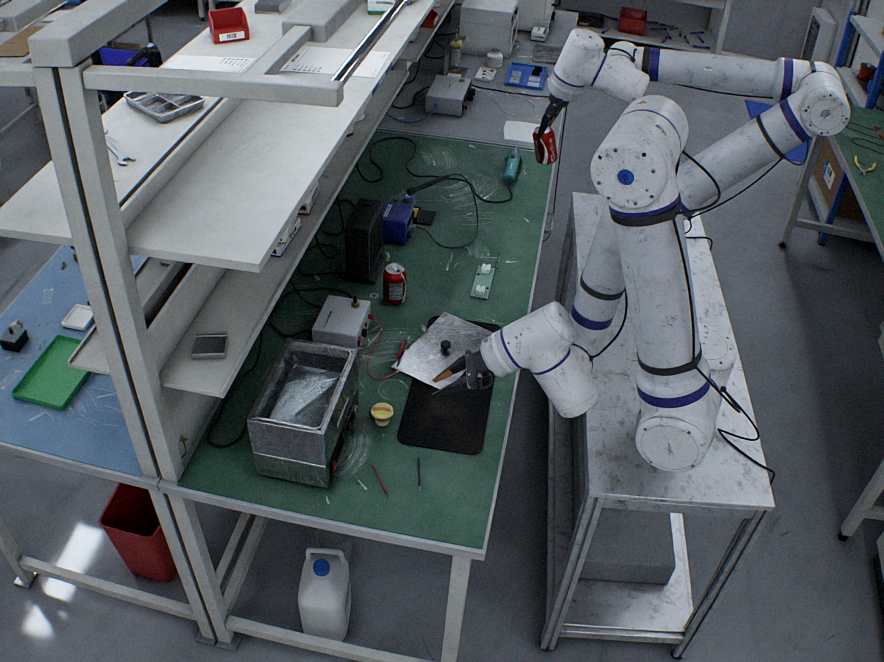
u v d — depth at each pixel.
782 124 1.986
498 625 2.400
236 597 2.310
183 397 1.763
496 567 2.559
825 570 2.557
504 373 1.767
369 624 2.385
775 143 2.019
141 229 1.413
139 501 2.507
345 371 1.783
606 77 2.077
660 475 1.845
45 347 2.072
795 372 3.313
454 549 1.675
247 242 1.390
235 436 1.874
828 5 5.532
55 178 1.550
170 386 1.605
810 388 3.241
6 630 2.257
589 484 1.820
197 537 1.925
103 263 1.360
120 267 1.361
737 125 5.145
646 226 1.395
